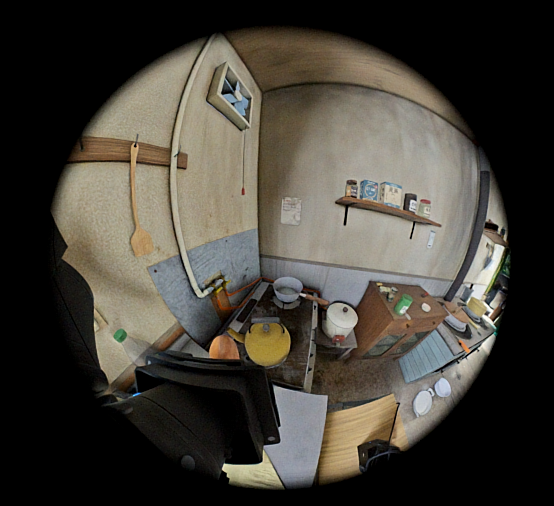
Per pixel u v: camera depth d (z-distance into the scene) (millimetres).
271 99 385
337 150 489
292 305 621
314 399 163
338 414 136
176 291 295
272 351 265
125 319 111
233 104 239
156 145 116
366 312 694
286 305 622
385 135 298
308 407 142
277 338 285
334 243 753
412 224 471
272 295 658
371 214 585
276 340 279
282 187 713
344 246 736
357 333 718
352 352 665
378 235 616
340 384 514
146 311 180
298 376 264
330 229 727
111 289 89
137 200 137
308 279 934
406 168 340
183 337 287
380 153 384
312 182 640
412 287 570
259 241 939
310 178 632
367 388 398
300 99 347
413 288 555
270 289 766
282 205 765
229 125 315
